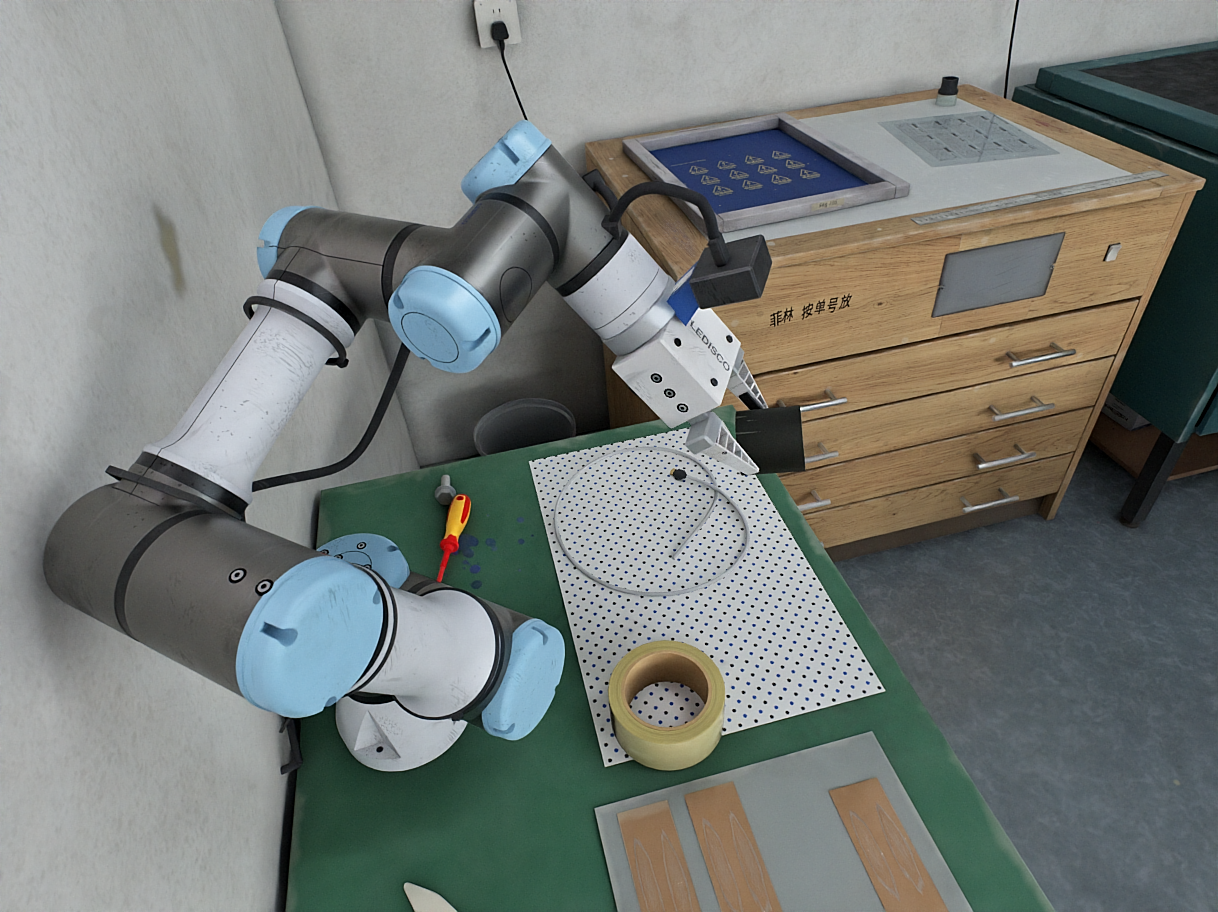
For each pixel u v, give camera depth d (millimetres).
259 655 327
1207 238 1504
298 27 1522
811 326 1359
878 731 683
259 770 638
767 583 821
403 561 616
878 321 1389
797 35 1762
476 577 860
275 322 441
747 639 767
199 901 498
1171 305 1612
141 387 571
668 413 535
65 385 469
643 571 847
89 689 429
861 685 718
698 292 474
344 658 366
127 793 444
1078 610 1707
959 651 1648
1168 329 1631
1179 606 1695
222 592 342
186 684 543
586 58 1685
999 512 1901
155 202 674
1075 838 1340
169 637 351
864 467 1626
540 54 1658
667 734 643
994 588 1771
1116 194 1331
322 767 696
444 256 416
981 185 1406
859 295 1342
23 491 408
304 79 1581
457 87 1659
